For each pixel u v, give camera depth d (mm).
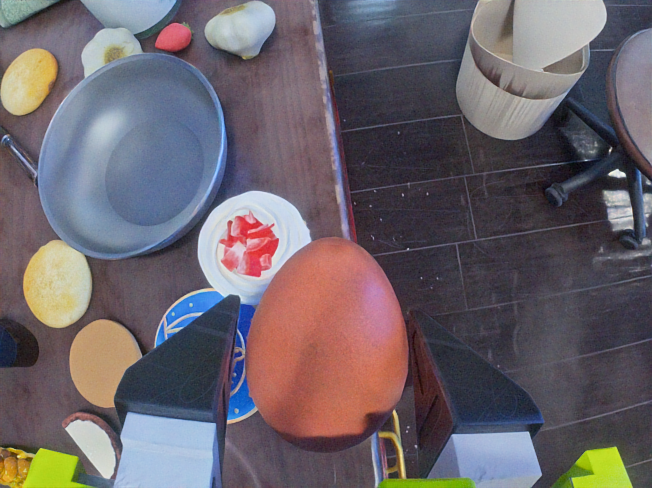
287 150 330
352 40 1233
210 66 347
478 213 1130
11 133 360
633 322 1050
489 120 1078
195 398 114
